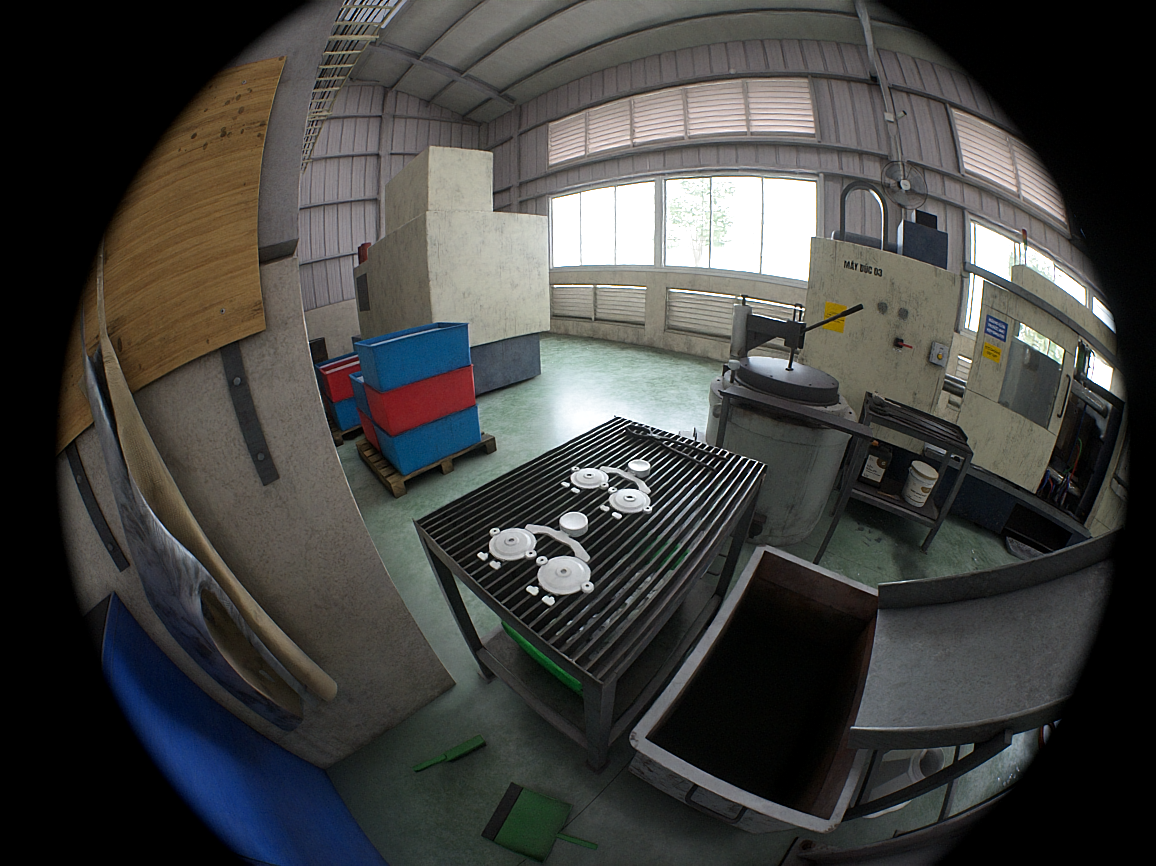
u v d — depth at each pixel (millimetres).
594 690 462
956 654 389
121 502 161
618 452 1040
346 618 684
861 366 1912
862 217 3123
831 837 415
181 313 239
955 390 1637
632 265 5880
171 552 239
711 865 460
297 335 460
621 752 879
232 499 418
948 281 1218
